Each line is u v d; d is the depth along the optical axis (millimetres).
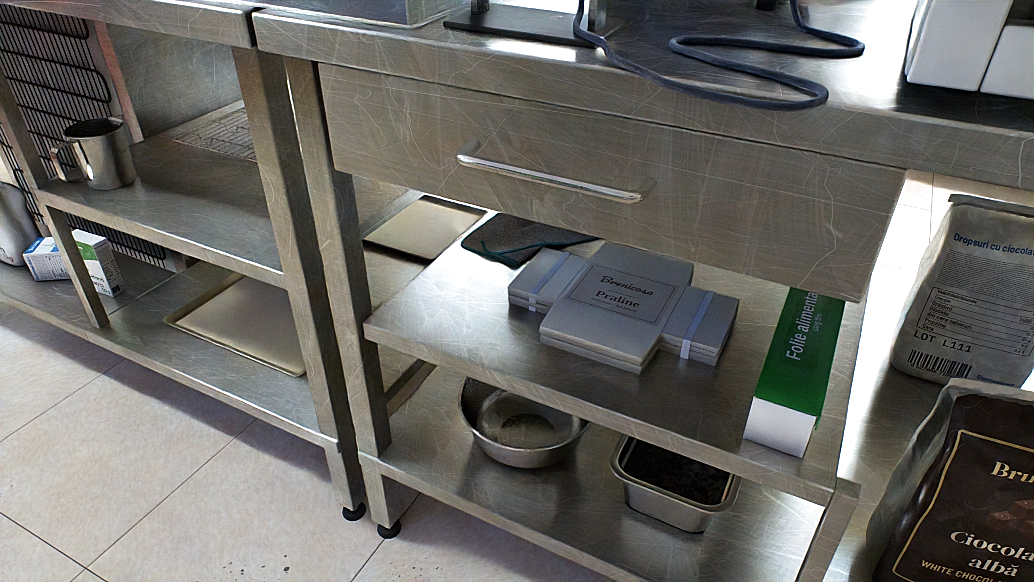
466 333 932
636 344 867
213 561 1193
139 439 1423
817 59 585
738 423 796
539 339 921
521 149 656
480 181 699
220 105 1534
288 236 912
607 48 577
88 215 1155
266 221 1102
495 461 1095
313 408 1191
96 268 1424
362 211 1130
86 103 1419
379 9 710
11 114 1125
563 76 587
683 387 845
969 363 1191
